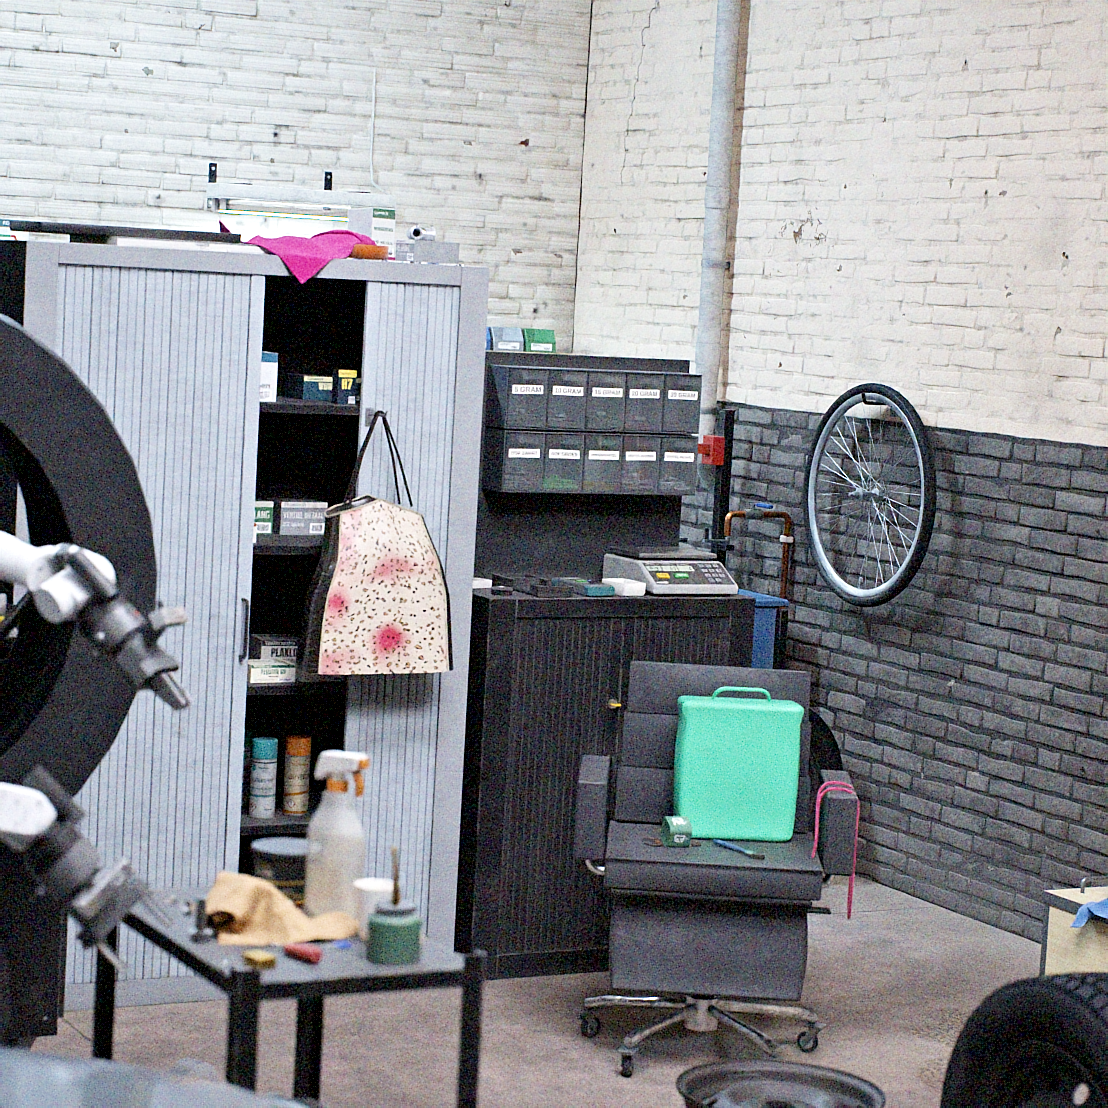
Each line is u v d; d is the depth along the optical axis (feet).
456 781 23.504
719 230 31.166
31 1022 19.793
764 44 30.780
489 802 23.673
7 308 21.717
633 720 22.331
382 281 22.730
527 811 23.899
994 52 27.097
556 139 34.285
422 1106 20.108
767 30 30.730
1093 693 25.738
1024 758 26.616
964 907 27.456
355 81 32.970
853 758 29.192
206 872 22.598
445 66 33.479
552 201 34.351
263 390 22.657
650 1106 20.424
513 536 25.001
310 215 31.656
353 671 22.340
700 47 31.987
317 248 22.848
